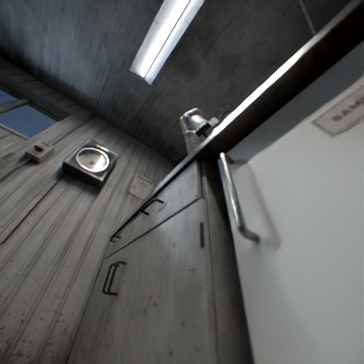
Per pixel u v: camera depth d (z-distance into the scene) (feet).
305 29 3.245
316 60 0.785
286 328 0.394
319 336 0.327
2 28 3.180
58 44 3.587
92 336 1.362
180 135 6.073
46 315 1.827
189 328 0.560
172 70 4.263
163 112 5.338
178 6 3.009
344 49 0.722
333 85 0.667
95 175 3.503
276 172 0.753
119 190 4.225
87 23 3.285
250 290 0.555
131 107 5.177
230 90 4.666
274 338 0.402
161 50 3.748
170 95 4.865
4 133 2.762
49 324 1.790
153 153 6.428
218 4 3.039
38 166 2.963
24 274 1.916
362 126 0.483
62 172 3.302
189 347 0.509
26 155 2.803
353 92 0.562
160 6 3.093
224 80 4.438
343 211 0.431
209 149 1.374
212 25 3.372
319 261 0.422
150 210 1.813
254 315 0.488
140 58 3.801
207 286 0.631
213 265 0.731
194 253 0.806
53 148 3.258
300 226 0.529
